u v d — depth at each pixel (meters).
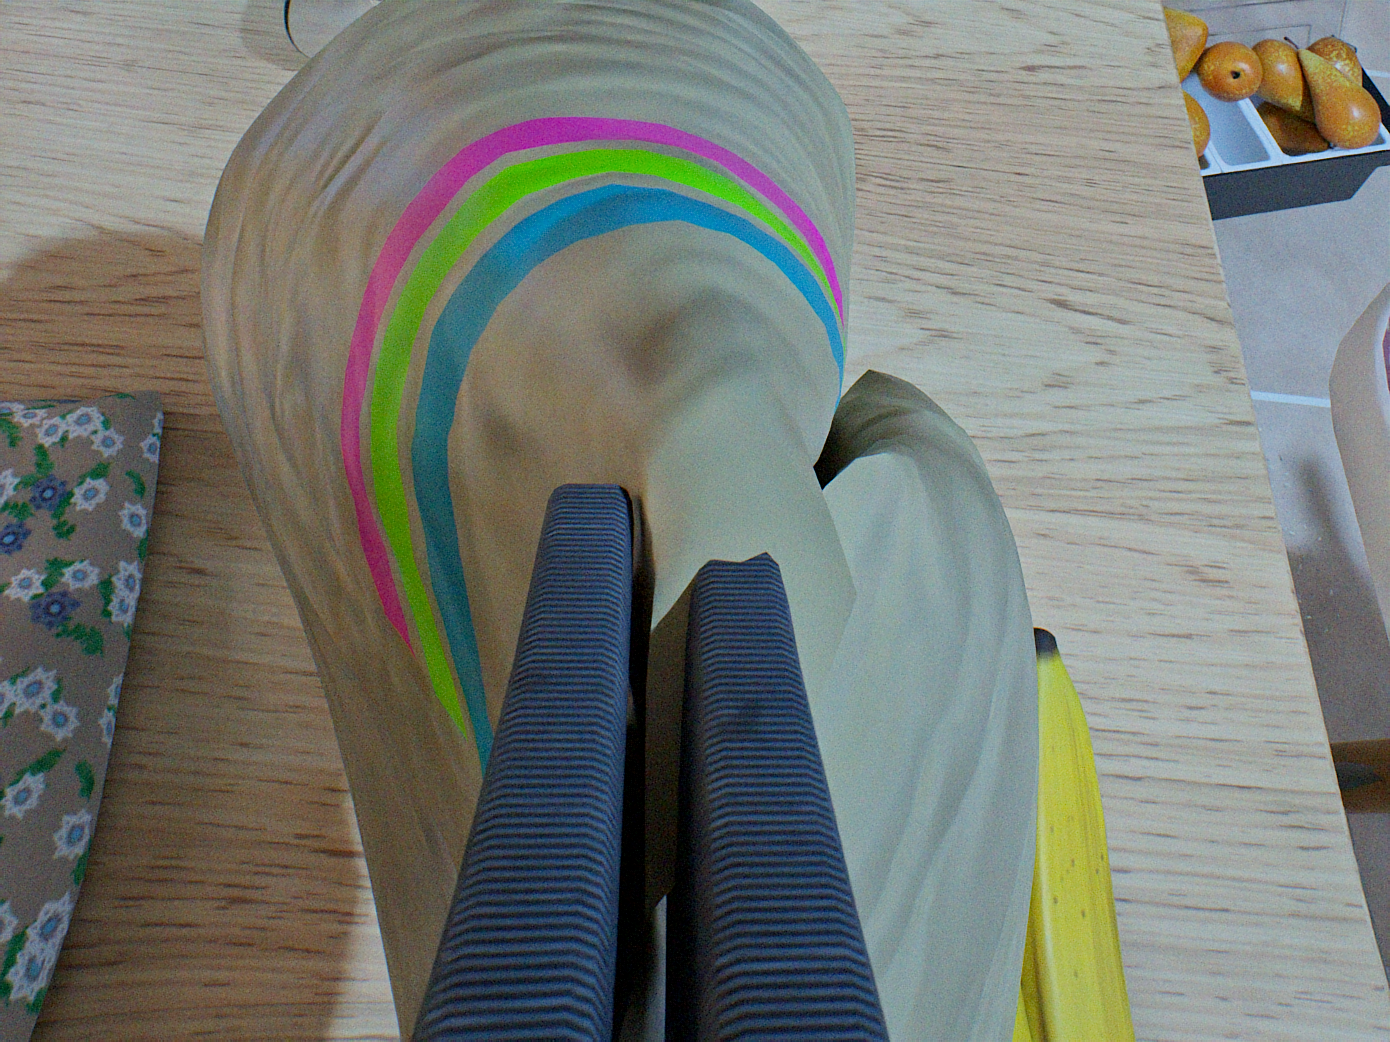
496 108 0.123
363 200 0.128
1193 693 0.426
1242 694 0.428
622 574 0.054
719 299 0.071
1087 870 0.348
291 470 0.157
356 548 0.134
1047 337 0.506
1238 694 0.428
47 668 0.358
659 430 0.060
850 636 0.079
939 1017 0.107
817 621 0.054
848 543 0.076
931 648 0.092
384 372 0.104
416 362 0.097
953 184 0.547
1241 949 0.381
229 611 0.394
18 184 0.475
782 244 0.098
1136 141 0.581
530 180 0.100
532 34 0.161
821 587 0.055
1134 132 0.584
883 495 0.081
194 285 0.461
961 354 0.494
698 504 0.056
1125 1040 0.334
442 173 0.115
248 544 0.407
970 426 0.475
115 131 0.496
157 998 0.336
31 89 0.502
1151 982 0.371
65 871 0.341
